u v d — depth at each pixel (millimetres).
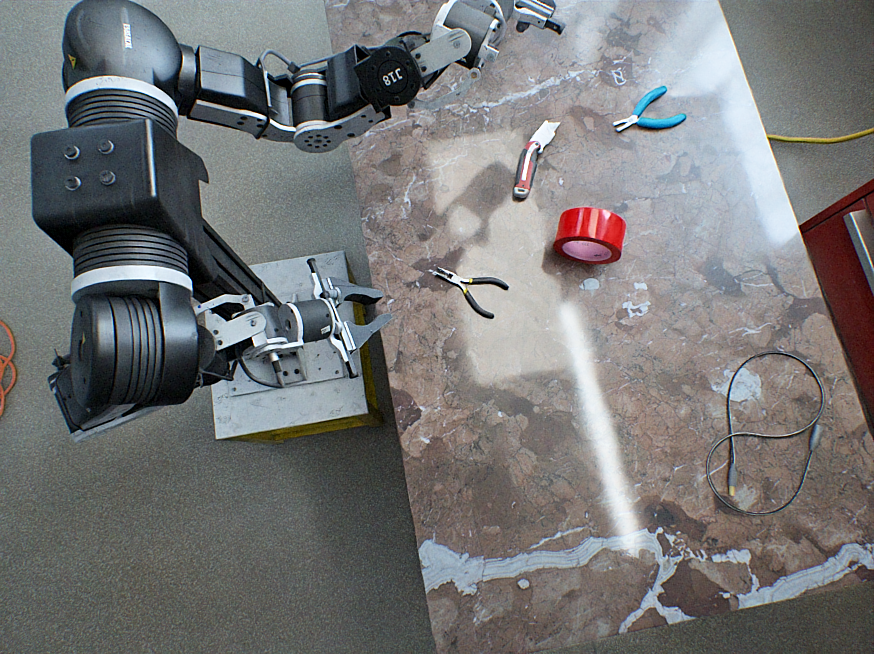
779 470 943
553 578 905
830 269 1376
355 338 804
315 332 767
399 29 1126
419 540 917
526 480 938
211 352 689
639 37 1123
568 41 1121
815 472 942
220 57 643
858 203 1257
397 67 635
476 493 934
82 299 510
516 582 904
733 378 972
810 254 1434
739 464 945
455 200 1046
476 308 992
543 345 988
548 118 1084
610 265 1020
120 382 497
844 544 918
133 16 586
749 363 982
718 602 898
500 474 940
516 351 985
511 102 1091
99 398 495
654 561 911
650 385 973
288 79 714
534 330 993
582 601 898
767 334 993
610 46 1119
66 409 638
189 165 610
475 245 1027
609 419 960
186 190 587
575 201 1047
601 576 906
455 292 1008
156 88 578
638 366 980
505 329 994
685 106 1090
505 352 985
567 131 1078
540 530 921
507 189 1051
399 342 988
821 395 970
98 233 518
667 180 1056
